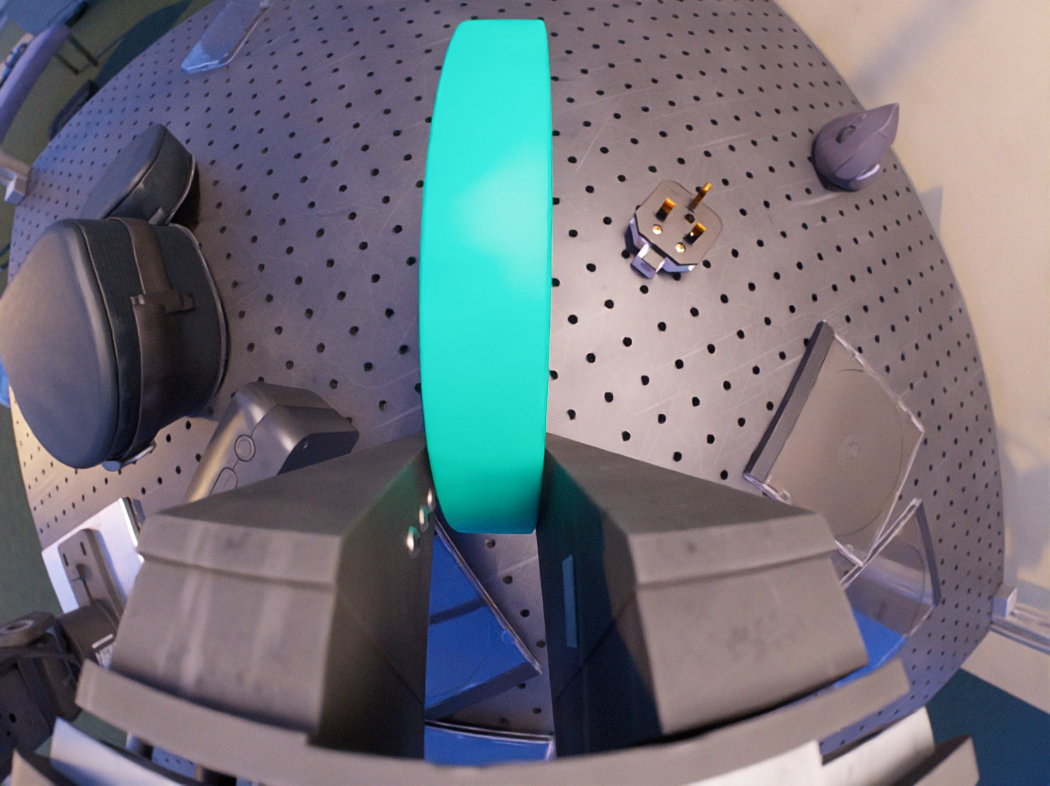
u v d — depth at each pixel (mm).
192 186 271
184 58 280
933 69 203
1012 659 249
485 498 94
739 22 277
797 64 275
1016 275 224
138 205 197
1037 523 239
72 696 143
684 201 243
